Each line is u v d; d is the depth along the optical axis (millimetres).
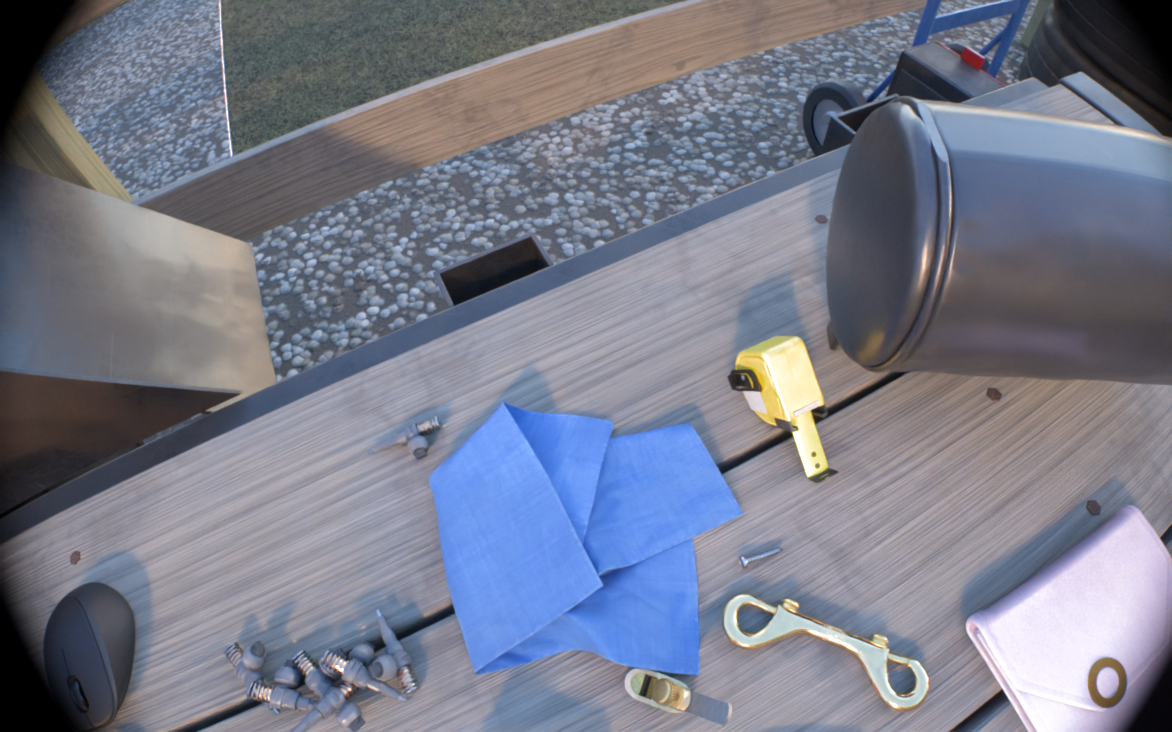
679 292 414
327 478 352
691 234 444
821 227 440
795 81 1483
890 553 307
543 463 333
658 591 302
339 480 351
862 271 283
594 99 978
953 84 626
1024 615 267
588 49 896
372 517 337
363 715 278
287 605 311
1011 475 324
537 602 287
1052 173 222
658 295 414
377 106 808
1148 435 328
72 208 442
